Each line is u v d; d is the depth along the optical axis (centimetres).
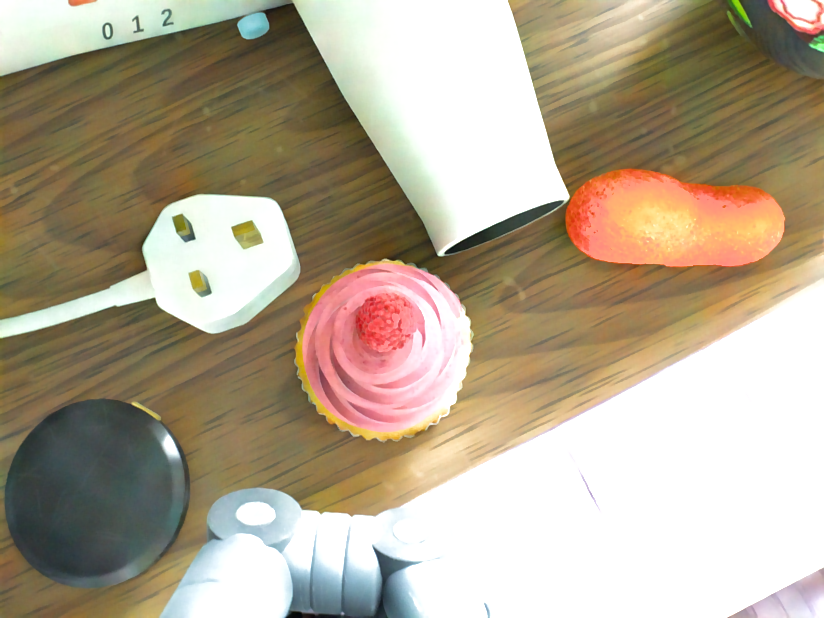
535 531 41.1
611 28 46.6
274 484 42.3
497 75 39.7
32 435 41.7
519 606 35.3
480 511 41.4
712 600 34.1
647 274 43.7
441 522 25.6
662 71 46.0
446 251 42.3
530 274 44.0
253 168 45.6
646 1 46.8
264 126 46.1
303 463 42.4
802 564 33.9
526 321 43.5
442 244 40.3
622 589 34.6
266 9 44.9
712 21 46.4
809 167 44.6
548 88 46.0
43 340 44.1
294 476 42.3
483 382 42.9
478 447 42.3
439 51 39.2
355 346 37.2
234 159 45.8
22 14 43.6
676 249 40.7
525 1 47.1
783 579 34.1
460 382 40.1
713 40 46.2
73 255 45.0
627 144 45.2
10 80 47.2
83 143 46.3
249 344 43.7
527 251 44.2
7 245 45.2
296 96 46.4
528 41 46.6
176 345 43.8
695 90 45.7
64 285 44.7
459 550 41.0
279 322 43.9
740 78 45.7
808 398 41.9
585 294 43.6
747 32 40.0
